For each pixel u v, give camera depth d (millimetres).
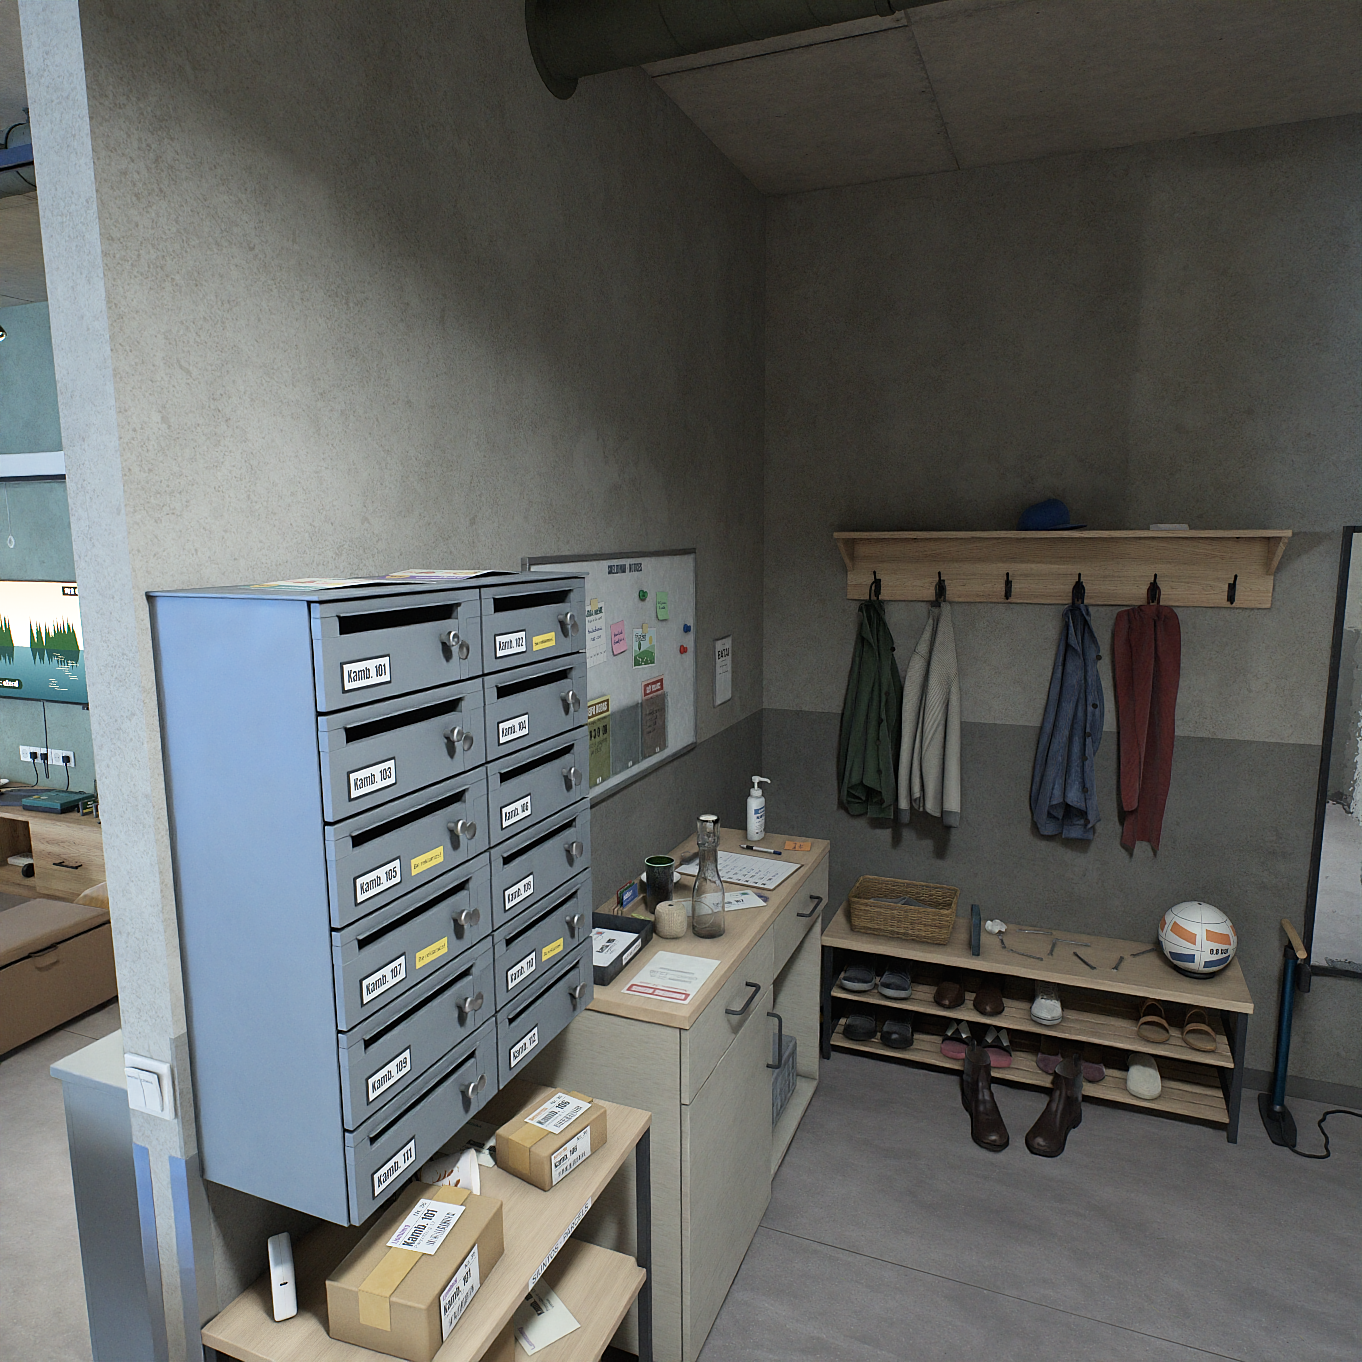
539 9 1953
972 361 3203
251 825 1204
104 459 1184
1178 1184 2732
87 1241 1783
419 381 1689
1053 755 3120
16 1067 3370
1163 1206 2644
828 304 3355
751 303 3299
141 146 1178
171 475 1241
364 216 1541
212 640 1185
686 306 2776
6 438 5071
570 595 1668
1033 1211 2628
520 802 1547
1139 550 3074
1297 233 2814
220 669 1187
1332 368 2828
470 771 1422
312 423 1461
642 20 1890
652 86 2492
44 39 1124
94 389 1173
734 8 1827
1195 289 2932
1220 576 2998
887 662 3348
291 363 1417
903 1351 2183
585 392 2247
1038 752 3179
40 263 4145
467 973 1454
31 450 5010
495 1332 1359
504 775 1839
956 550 3289
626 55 1957
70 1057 1760
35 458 4729
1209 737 3091
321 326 1468
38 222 3600
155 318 1208
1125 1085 3088
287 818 1179
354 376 1539
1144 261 2972
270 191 1364
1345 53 2377
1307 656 2956
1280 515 2931
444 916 1375
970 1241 2519
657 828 2779
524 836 1567
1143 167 2938
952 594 3315
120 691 1232
